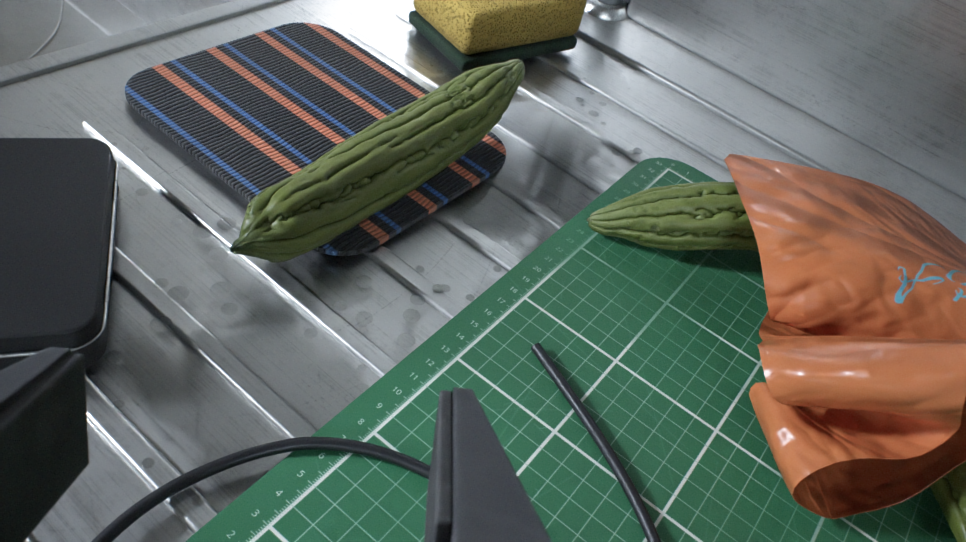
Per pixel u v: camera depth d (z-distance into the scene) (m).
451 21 0.460
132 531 0.242
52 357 0.105
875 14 0.464
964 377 0.243
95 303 0.268
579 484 0.278
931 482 0.279
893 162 0.498
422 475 0.265
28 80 0.386
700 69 0.536
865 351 0.269
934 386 0.248
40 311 0.261
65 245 0.283
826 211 0.353
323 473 0.261
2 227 0.283
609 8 0.560
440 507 0.085
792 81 0.515
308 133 0.391
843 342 0.281
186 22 0.448
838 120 0.509
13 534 0.094
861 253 0.327
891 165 0.495
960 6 0.435
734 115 0.500
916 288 0.315
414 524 0.255
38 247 0.280
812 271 0.325
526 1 0.468
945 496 0.288
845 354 0.271
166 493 0.244
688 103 0.507
